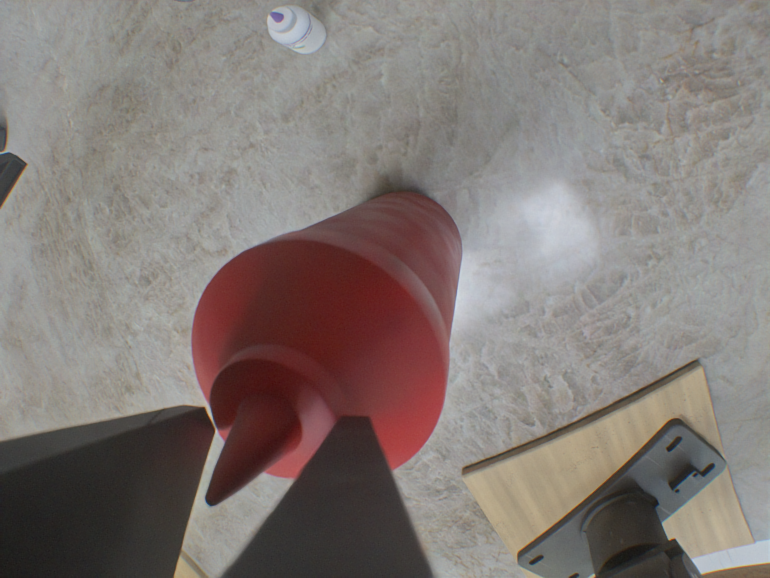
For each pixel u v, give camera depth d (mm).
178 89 301
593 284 282
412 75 269
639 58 233
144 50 297
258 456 88
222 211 321
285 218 313
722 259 255
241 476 83
